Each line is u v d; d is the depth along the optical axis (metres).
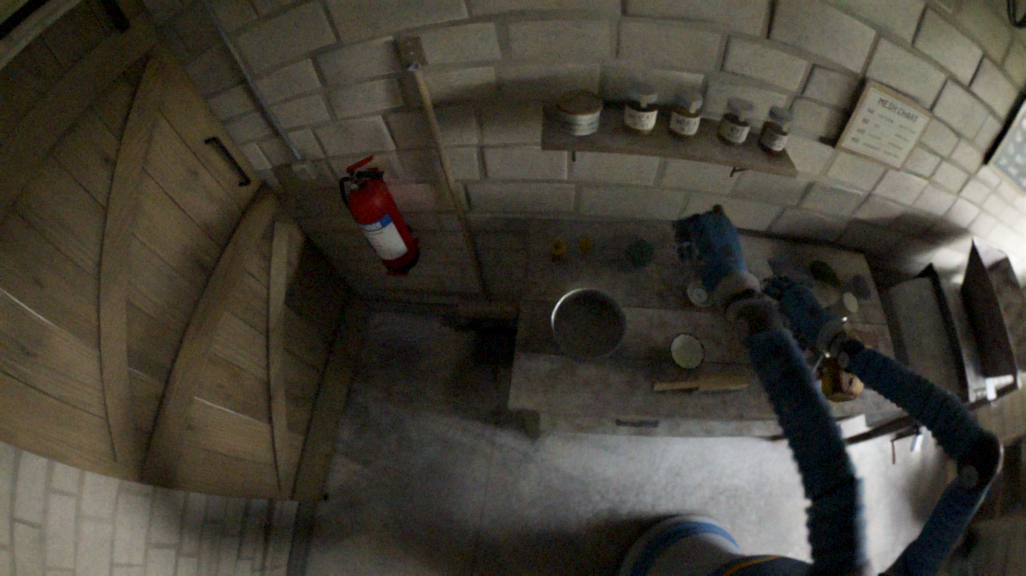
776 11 0.410
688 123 0.626
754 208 0.924
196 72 0.735
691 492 1.368
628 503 1.413
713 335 0.889
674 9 0.507
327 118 0.922
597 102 0.674
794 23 0.410
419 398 1.839
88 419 0.525
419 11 0.619
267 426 1.276
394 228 1.154
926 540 0.193
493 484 1.569
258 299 1.232
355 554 1.466
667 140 0.677
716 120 0.697
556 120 0.757
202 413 0.950
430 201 1.208
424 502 1.569
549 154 0.947
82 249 0.520
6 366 0.292
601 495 1.457
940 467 0.819
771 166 0.604
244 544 1.088
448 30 0.660
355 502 1.606
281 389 1.353
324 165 1.105
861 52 0.365
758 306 0.445
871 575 0.153
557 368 0.931
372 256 1.597
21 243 0.334
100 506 0.519
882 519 0.902
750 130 0.666
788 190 0.813
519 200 1.140
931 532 0.187
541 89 0.768
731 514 1.261
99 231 0.567
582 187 1.039
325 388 1.672
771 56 0.507
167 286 0.820
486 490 1.560
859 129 0.517
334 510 1.594
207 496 0.960
